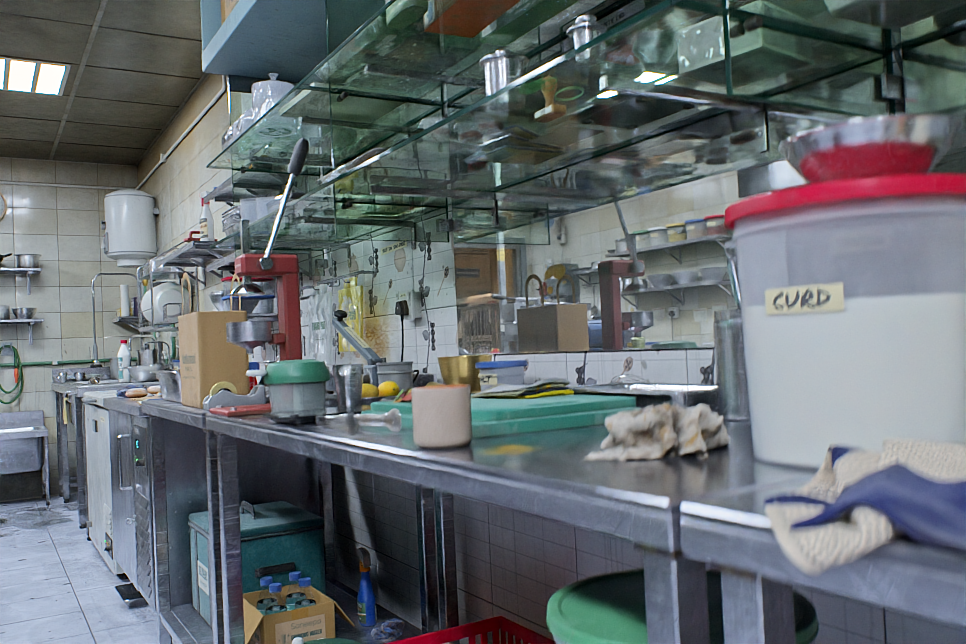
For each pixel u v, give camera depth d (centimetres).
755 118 143.9
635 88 128.1
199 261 486.6
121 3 378.8
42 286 653.4
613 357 179.7
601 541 184.9
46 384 651.6
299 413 164.1
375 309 286.5
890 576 51.3
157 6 383.4
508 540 217.8
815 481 72.3
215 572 212.1
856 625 131.2
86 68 460.3
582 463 91.4
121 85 490.9
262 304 399.8
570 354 192.7
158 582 282.9
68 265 663.3
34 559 439.1
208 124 481.1
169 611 283.1
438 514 233.6
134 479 321.7
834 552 52.2
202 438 303.5
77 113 542.1
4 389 637.0
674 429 94.8
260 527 259.4
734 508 64.1
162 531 284.3
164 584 283.8
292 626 228.6
